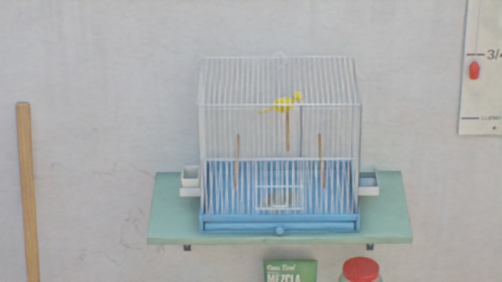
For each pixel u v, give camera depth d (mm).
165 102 3021
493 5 2862
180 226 2902
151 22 2912
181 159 3103
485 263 3255
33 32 2929
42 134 3071
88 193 3159
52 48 2950
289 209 2940
